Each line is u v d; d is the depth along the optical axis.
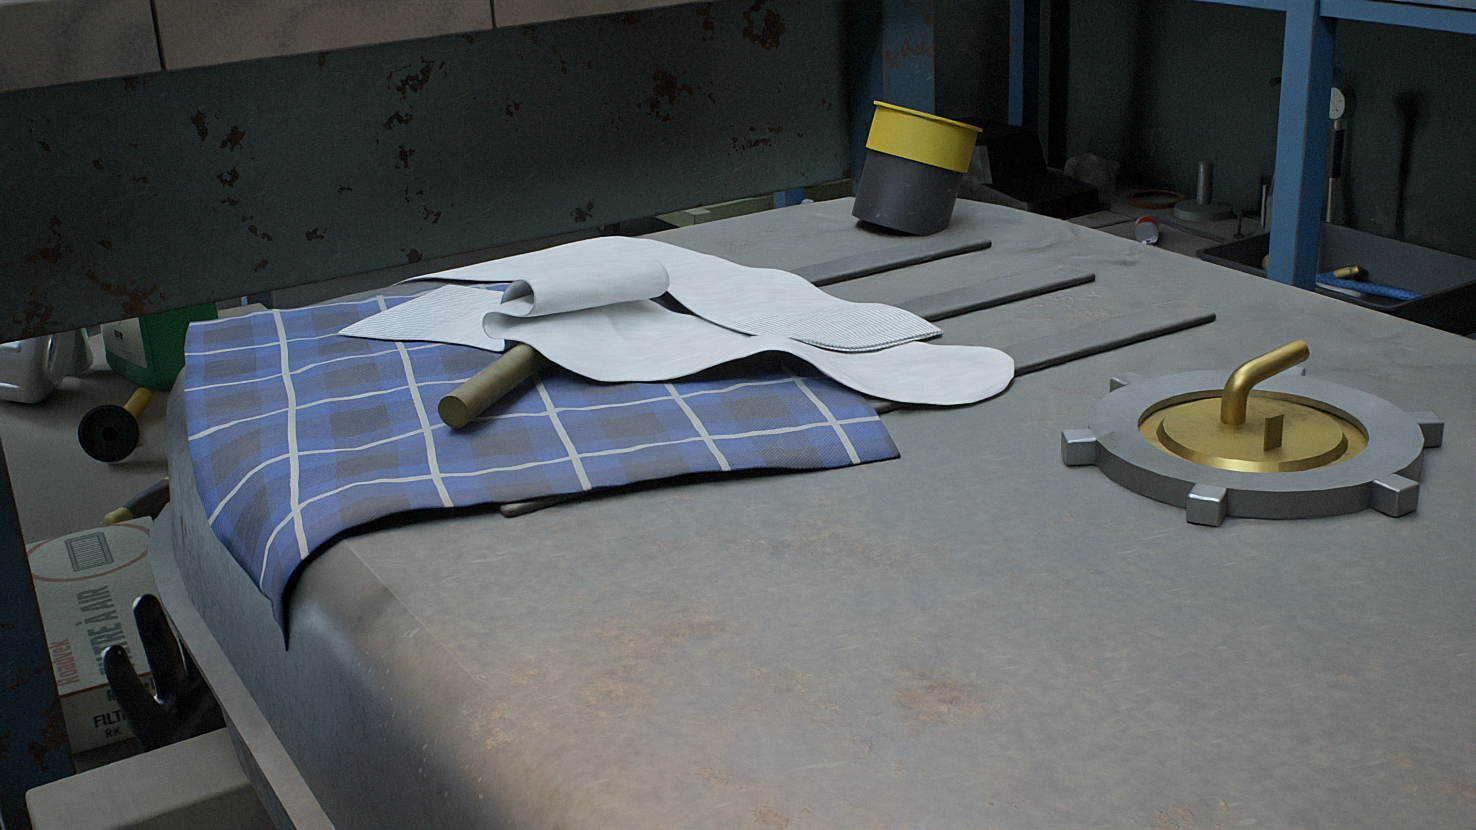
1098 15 3.262
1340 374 0.602
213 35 0.783
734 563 0.484
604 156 0.979
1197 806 0.363
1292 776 0.372
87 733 1.412
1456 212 2.668
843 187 3.495
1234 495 0.494
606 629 0.450
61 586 1.580
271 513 0.540
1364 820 0.356
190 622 0.638
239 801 0.695
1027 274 0.721
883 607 0.455
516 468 0.544
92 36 0.756
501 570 0.487
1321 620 0.437
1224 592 0.453
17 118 0.807
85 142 0.826
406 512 0.528
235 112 0.860
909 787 0.375
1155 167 3.223
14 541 0.824
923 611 0.451
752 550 0.491
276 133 0.874
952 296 0.697
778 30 1.016
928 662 0.426
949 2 3.650
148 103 0.836
